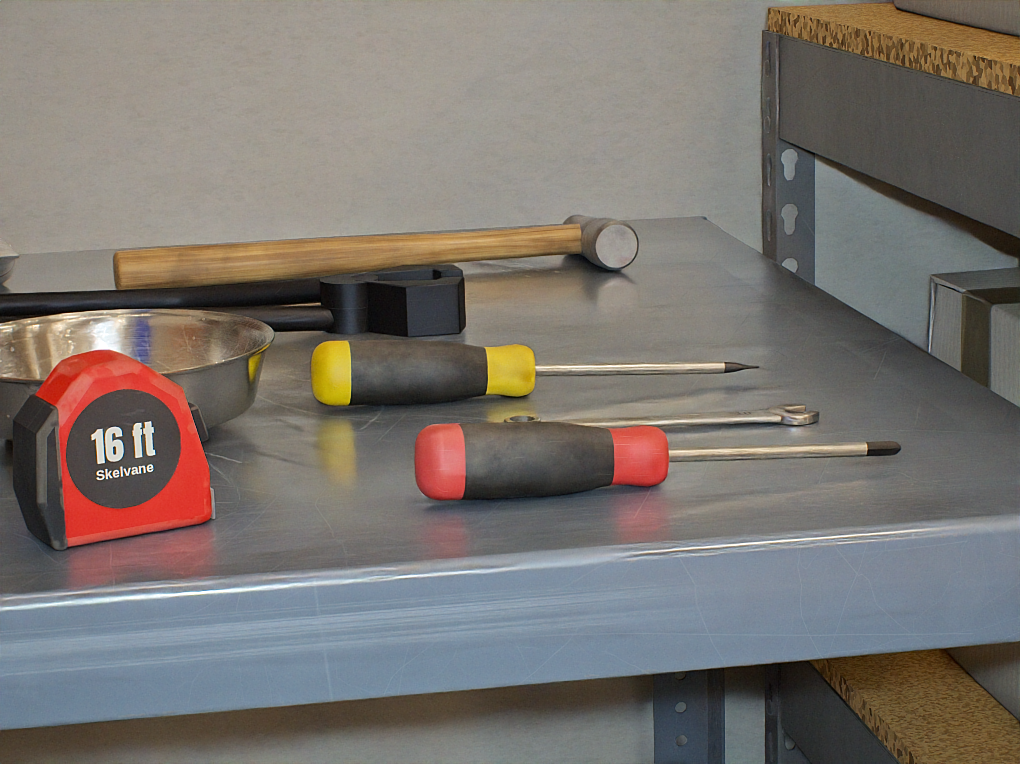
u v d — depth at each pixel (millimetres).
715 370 1136
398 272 1293
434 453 924
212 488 974
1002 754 1402
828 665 1570
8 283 1450
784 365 1168
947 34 1360
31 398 902
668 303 1330
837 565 890
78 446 887
